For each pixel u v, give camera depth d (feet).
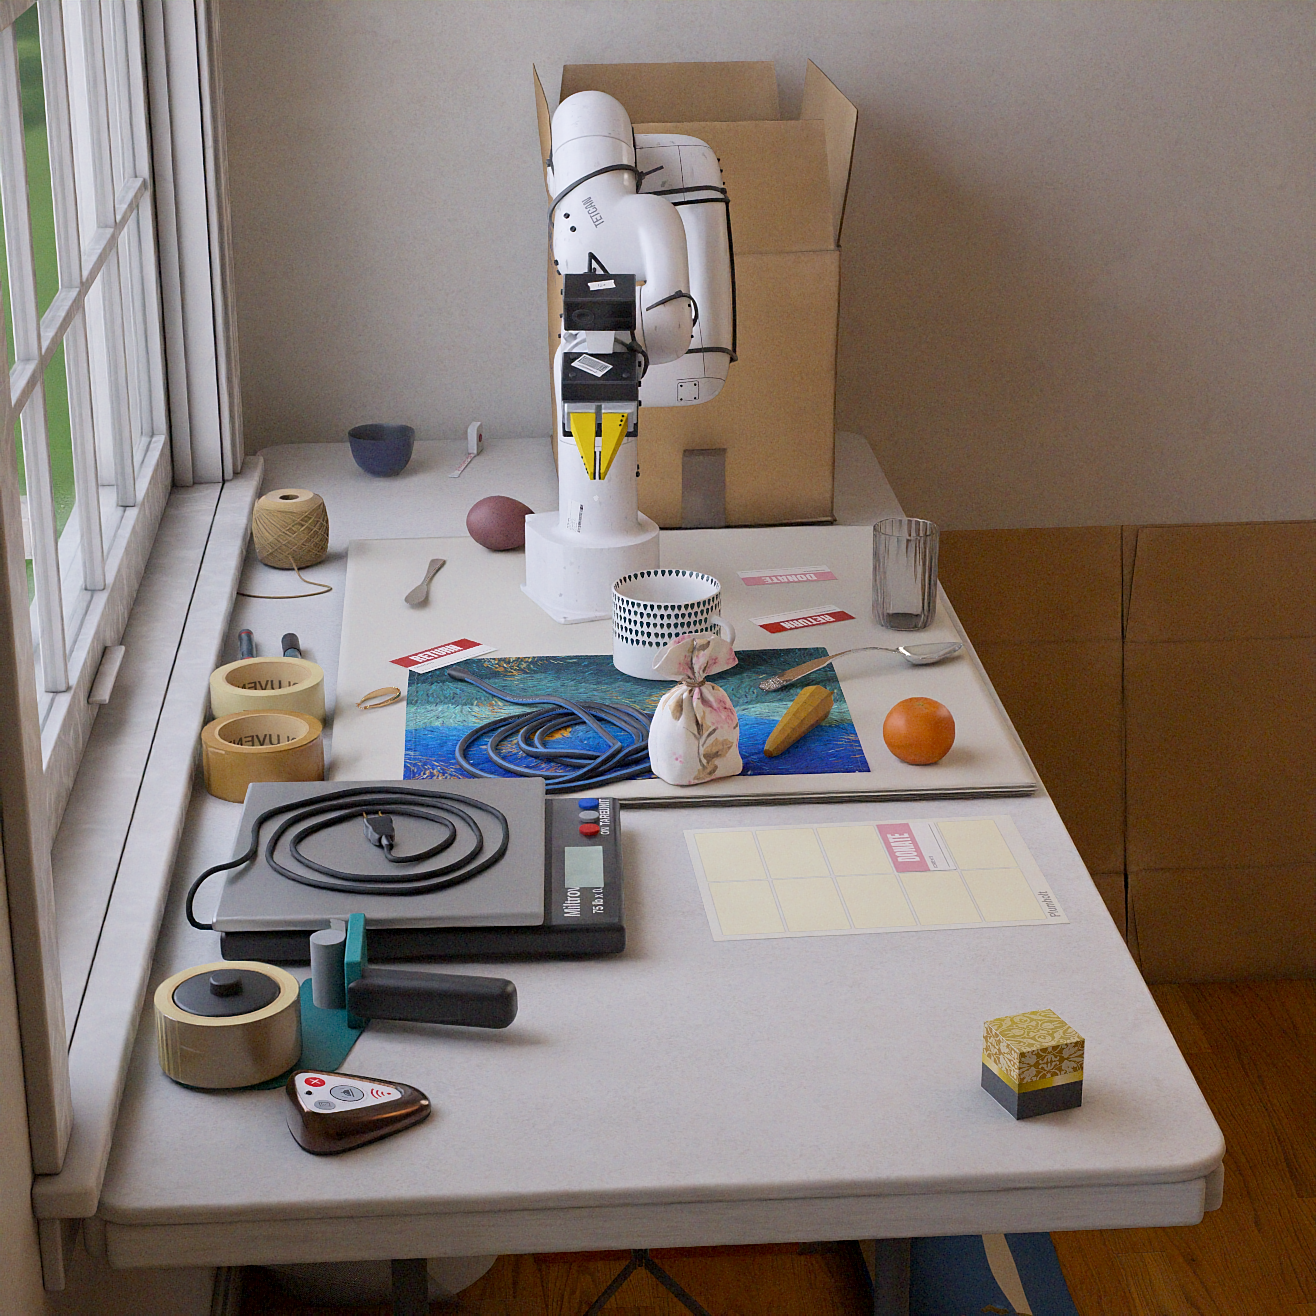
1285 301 11.817
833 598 9.549
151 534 9.884
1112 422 11.943
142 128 10.068
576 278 8.422
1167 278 11.749
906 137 11.477
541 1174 6.060
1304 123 11.570
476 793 7.665
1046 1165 6.082
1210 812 12.221
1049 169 11.561
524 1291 10.038
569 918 7.035
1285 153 11.606
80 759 7.998
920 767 8.123
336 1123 6.133
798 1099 6.363
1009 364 11.827
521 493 10.871
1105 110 11.496
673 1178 6.041
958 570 12.051
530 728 8.359
